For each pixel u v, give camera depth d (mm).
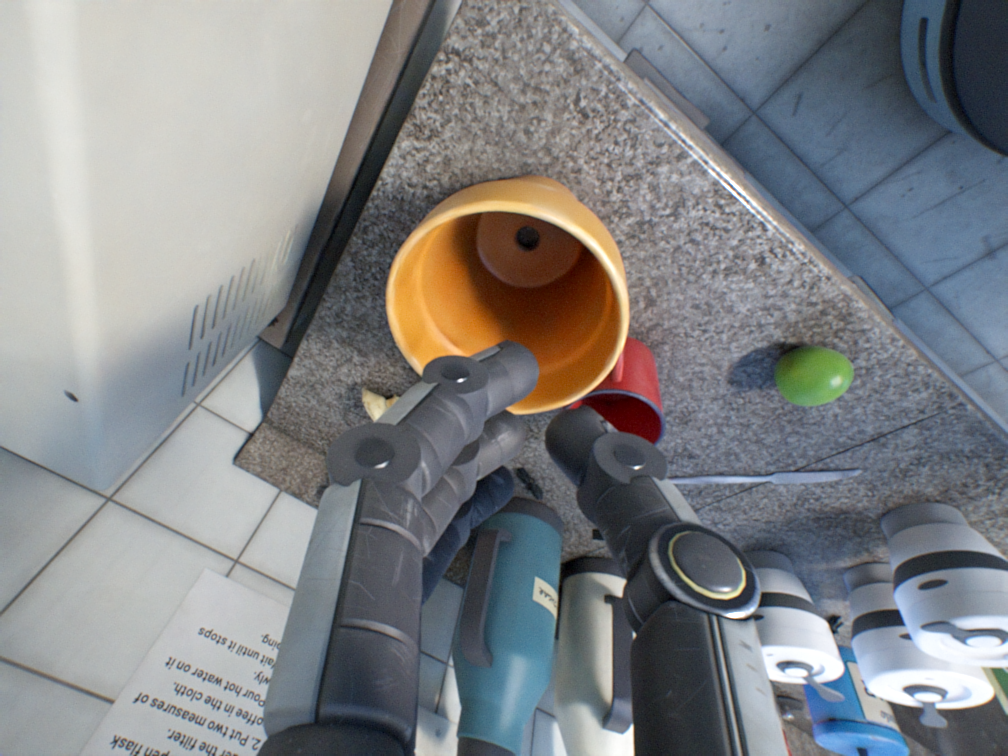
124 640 430
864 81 876
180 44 147
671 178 300
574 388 282
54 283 172
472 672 454
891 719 576
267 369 672
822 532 491
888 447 398
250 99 202
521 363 148
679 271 340
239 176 232
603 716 498
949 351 1177
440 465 119
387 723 69
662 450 468
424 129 317
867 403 375
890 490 430
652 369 370
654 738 95
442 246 298
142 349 241
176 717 420
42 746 370
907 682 439
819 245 923
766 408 402
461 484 149
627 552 134
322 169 344
